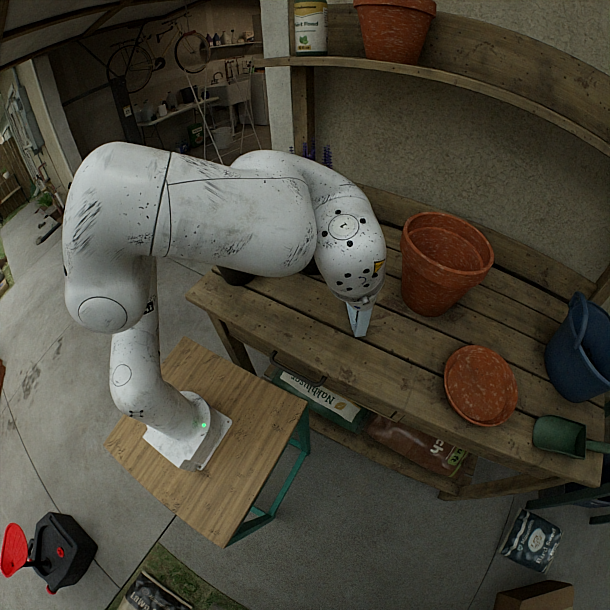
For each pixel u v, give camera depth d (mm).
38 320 1642
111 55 1926
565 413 383
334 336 530
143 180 137
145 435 445
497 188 568
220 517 415
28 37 602
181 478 460
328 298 590
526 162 475
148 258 228
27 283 1952
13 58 720
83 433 1135
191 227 164
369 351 507
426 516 921
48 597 448
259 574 791
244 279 604
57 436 1095
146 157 140
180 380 600
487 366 463
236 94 3451
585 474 291
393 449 919
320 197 270
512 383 421
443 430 414
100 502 913
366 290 301
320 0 327
